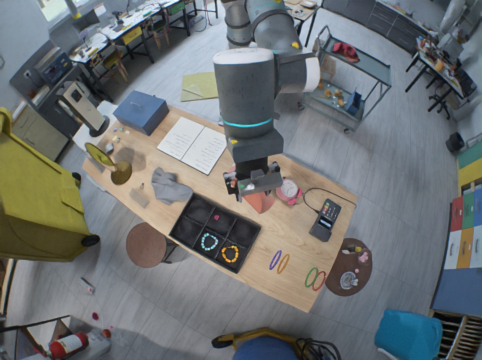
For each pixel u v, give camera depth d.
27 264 1.351
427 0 1.618
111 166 0.662
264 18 0.333
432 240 1.509
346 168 1.800
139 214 0.739
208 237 0.706
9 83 0.908
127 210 1.644
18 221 0.658
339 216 0.741
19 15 0.532
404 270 1.425
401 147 1.916
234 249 0.692
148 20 1.785
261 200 0.505
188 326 1.311
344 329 1.272
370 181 1.755
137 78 2.265
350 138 1.926
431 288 1.312
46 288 1.291
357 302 1.357
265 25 0.334
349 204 0.758
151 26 2.067
